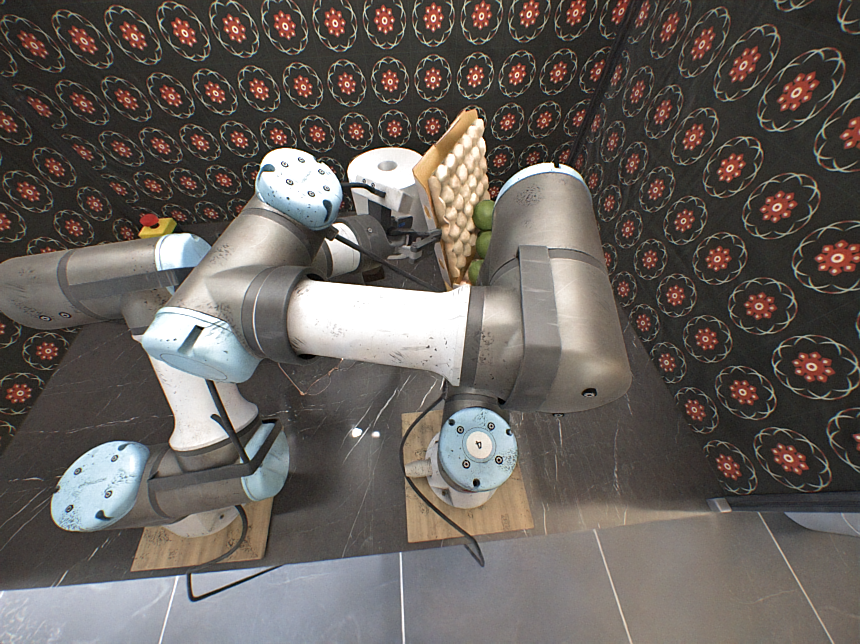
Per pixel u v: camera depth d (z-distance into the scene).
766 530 1.030
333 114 0.664
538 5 0.542
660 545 1.015
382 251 0.382
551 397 0.141
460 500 0.420
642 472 0.490
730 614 0.913
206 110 0.632
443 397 0.394
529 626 0.911
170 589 0.972
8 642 0.899
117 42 0.527
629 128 0.602
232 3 0.503
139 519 0.314
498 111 0.691
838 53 0.303
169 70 0.569
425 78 0.623
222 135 0.677
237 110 0.639
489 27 0.563
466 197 0.583
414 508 0.459
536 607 0.935
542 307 0.137
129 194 0.772
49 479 0.498
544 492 0.477
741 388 0.434
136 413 0.560
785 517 1.049
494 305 0.149
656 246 0.564
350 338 0.163
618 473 0.490
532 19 0.558
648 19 0.530
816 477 0.355
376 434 0.532
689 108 0.473
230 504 0.329
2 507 0.475
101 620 0.929
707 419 0.491
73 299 0.257
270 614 0.936
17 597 0.960
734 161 0.416
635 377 0.583
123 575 0.426
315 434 0.534
